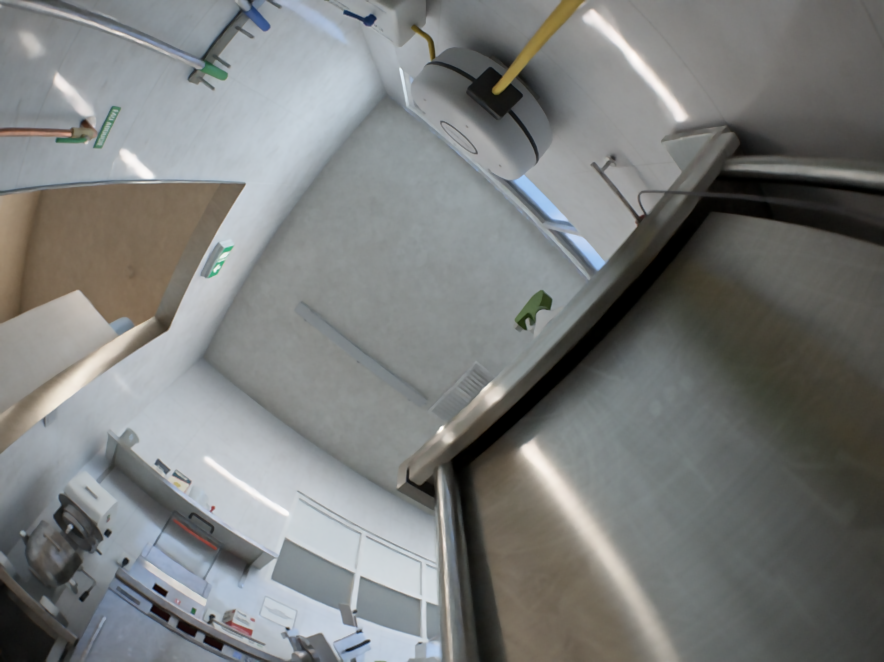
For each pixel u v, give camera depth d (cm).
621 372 34.8
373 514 282.9
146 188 183.8
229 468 213.7
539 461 36.2
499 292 260.3
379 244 246.2
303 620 158.3
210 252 157.1
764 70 21.2
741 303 25.3
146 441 173.3
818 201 27.1
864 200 18.6
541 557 26.7
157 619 66.2
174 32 45.5
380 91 196.7
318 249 245.6
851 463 9.7
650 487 23.1
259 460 241.0
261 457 244.8
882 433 8.3
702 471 20.0
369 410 290.4
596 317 39.3
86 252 193.8
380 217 240.0
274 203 194.5
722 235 32.0
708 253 32.7
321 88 132.0
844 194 21.6
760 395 19.1
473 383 282.7
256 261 244.6
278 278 251.4
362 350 270.6
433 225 243.1
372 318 264.1
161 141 70.8
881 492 6.7
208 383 256.7
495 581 28.3
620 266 38.6
